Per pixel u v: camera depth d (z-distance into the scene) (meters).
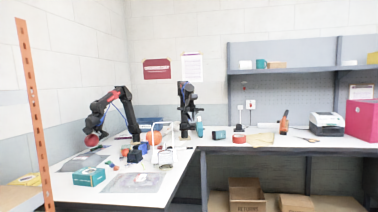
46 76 1.199
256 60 1.819
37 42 1.148
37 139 0.752
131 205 0.799
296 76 1.932
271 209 1.856
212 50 2.028
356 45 1.819
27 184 0.931
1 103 0.641
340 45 1.811
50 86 1.224
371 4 1.770
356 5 1.787
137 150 1.251
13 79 1.021
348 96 1.889
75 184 0.972
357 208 1.829
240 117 2.054
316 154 1.427
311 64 1.897
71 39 1.391
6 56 0.993
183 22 2.030
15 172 1.025
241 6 1.928
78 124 1.444
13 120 1.018
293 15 1.872
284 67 1.752
